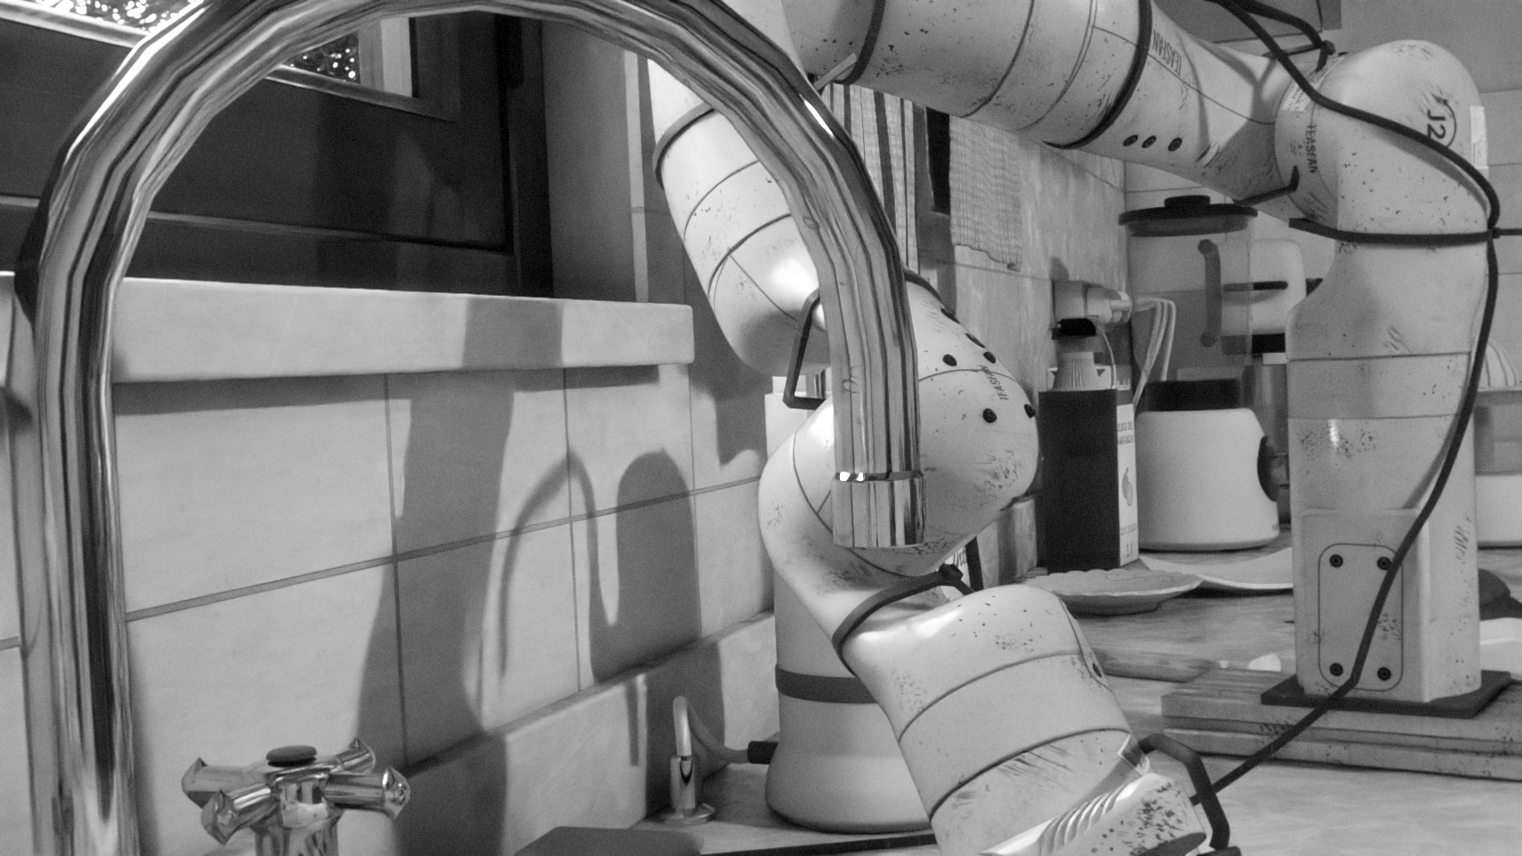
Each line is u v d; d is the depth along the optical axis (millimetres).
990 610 535
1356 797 812
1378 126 839
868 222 438
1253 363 2167
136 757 515
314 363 569
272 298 549
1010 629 531
